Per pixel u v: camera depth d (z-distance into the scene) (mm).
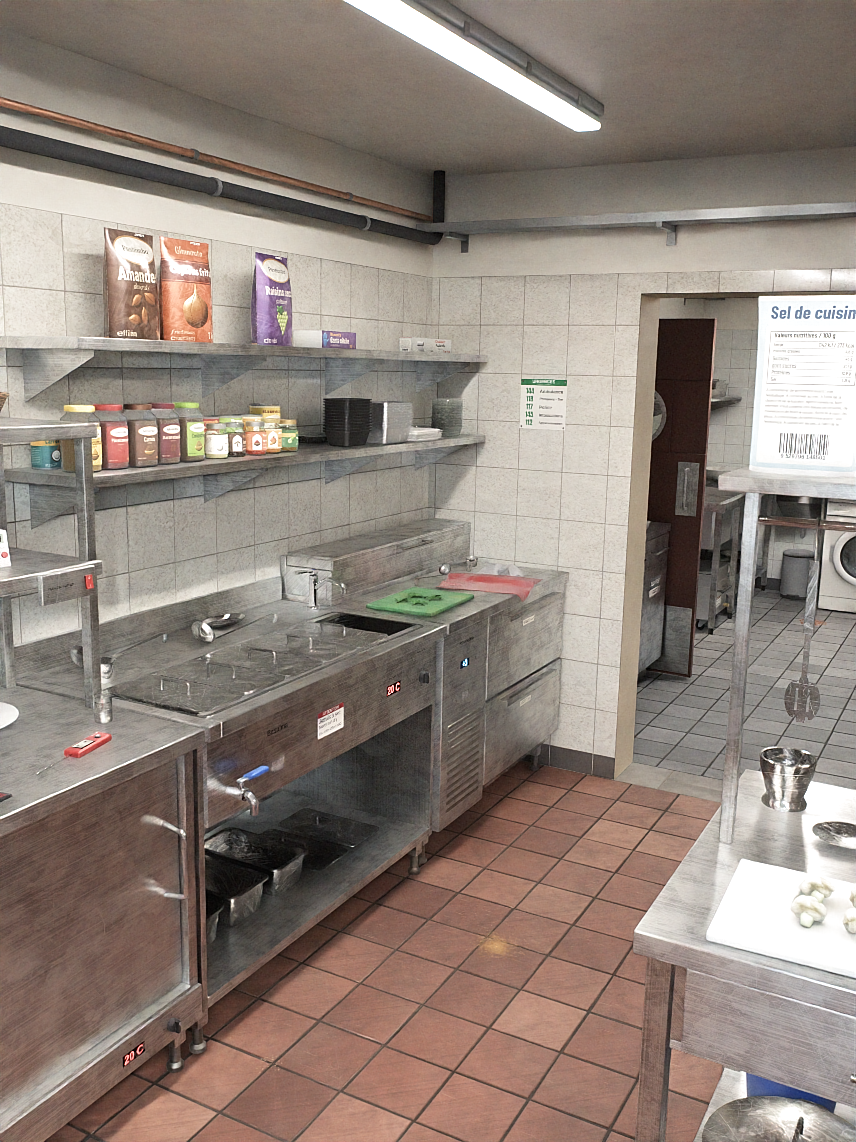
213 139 3307
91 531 2524
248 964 2808
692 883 1776
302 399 3867
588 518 4440
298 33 2599
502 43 2597
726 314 8490
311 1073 2640
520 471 4556
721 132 3571
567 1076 2648
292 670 2935
